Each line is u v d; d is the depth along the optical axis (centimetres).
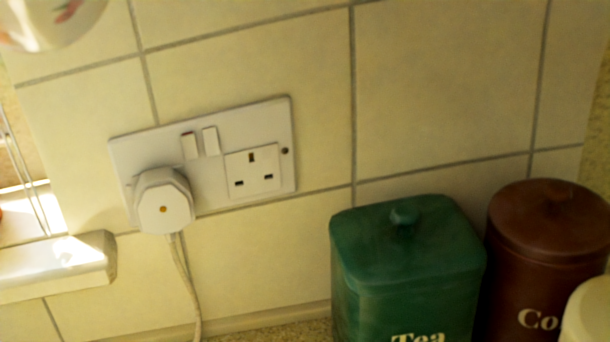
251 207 54.4
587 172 51.6
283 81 46.6
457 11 42.2
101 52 45.3
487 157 50.4
